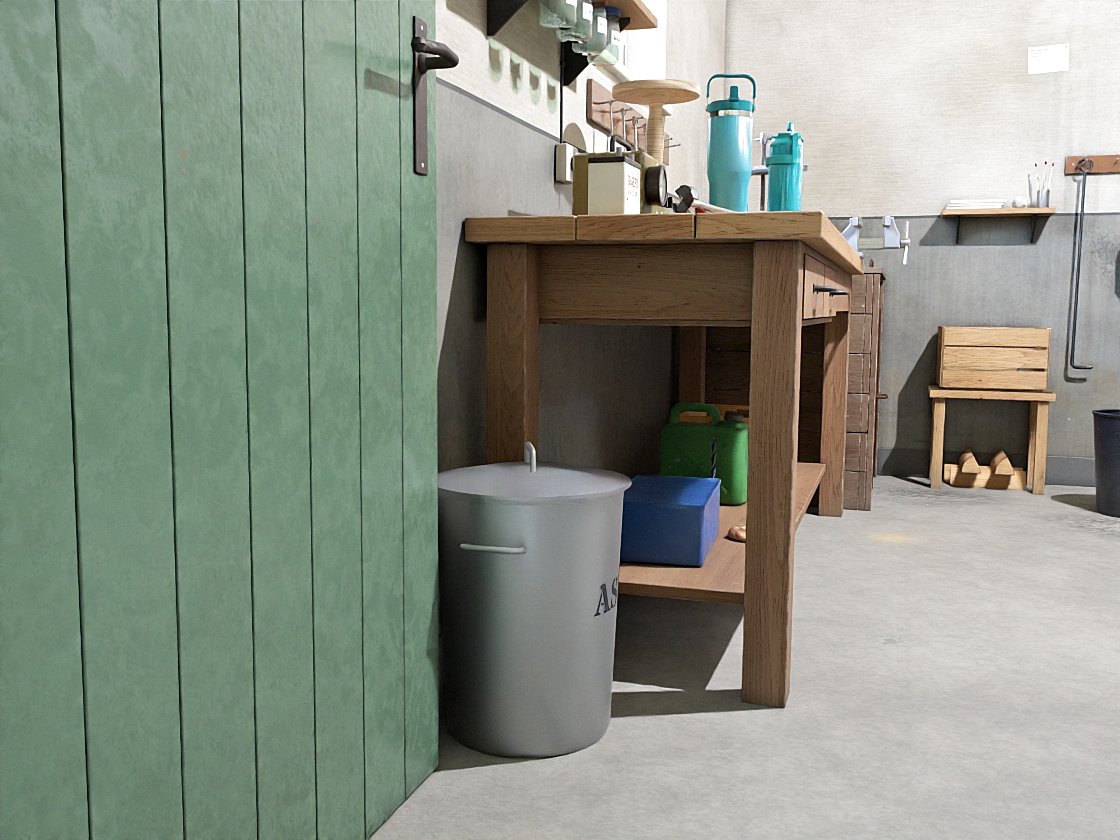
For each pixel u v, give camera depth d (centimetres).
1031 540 330.3
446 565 170.6
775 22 452.1
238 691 109.3
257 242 109.6
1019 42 424.2
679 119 374.2
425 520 154.2
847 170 449.1
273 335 113.2
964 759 168.9
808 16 447.8
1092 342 426.8
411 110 144.4
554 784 158.8
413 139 145.3
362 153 131.1
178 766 100.1
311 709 124.1
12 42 77.8
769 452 186.0
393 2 137.8
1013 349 433.2
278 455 115.0
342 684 131.3
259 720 113.4
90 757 88.6
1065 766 166.6
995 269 435.2
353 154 128.9
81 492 86.4
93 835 89.3
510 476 168.5
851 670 210.0
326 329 124.1
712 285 193.4
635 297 198.1
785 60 452.4
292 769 120.4
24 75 79.0
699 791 156.9
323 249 122.8
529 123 227.2
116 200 89.0
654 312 197.2
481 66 200.7
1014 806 153.0
